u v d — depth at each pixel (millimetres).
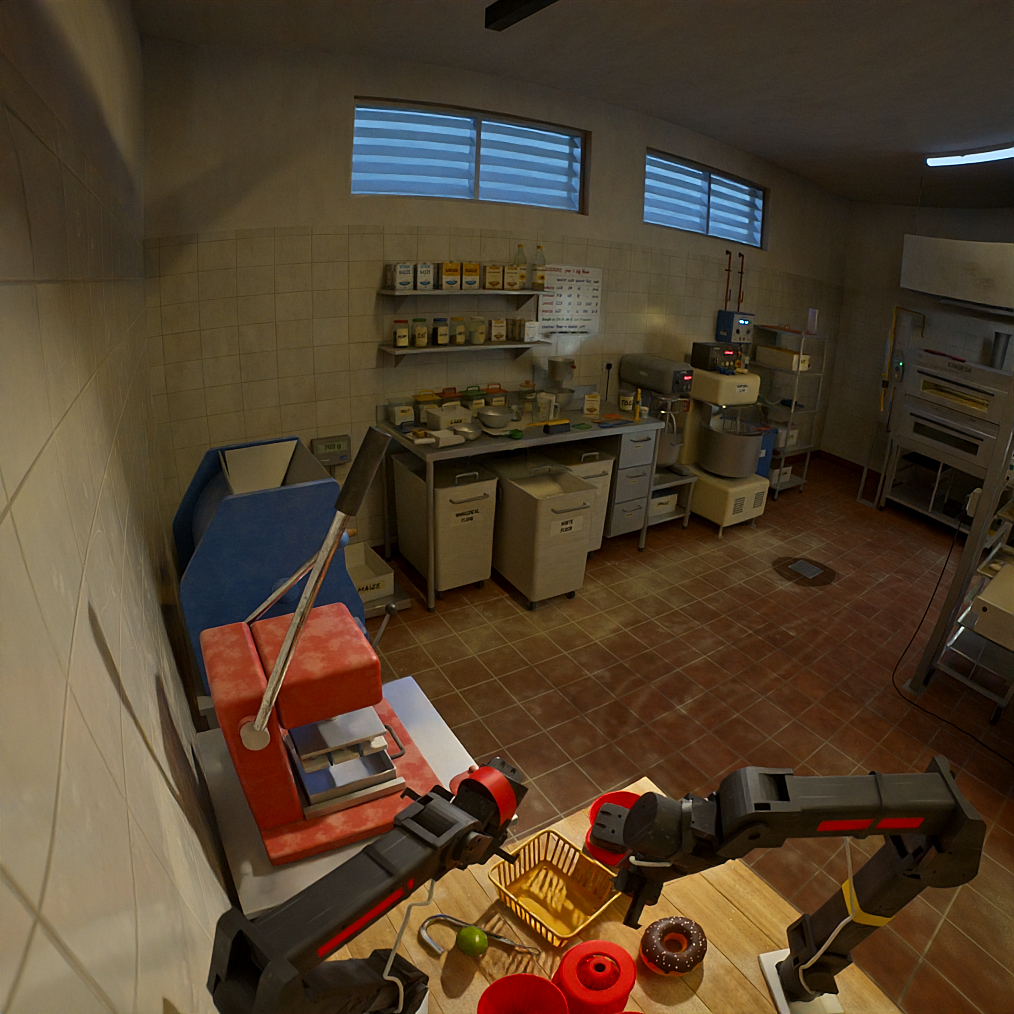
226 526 1300
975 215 3925
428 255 3112
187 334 2601
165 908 407
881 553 3938
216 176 2362
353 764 1094
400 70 2577
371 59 2473
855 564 3771
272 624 981
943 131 2479
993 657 2288
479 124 2999
